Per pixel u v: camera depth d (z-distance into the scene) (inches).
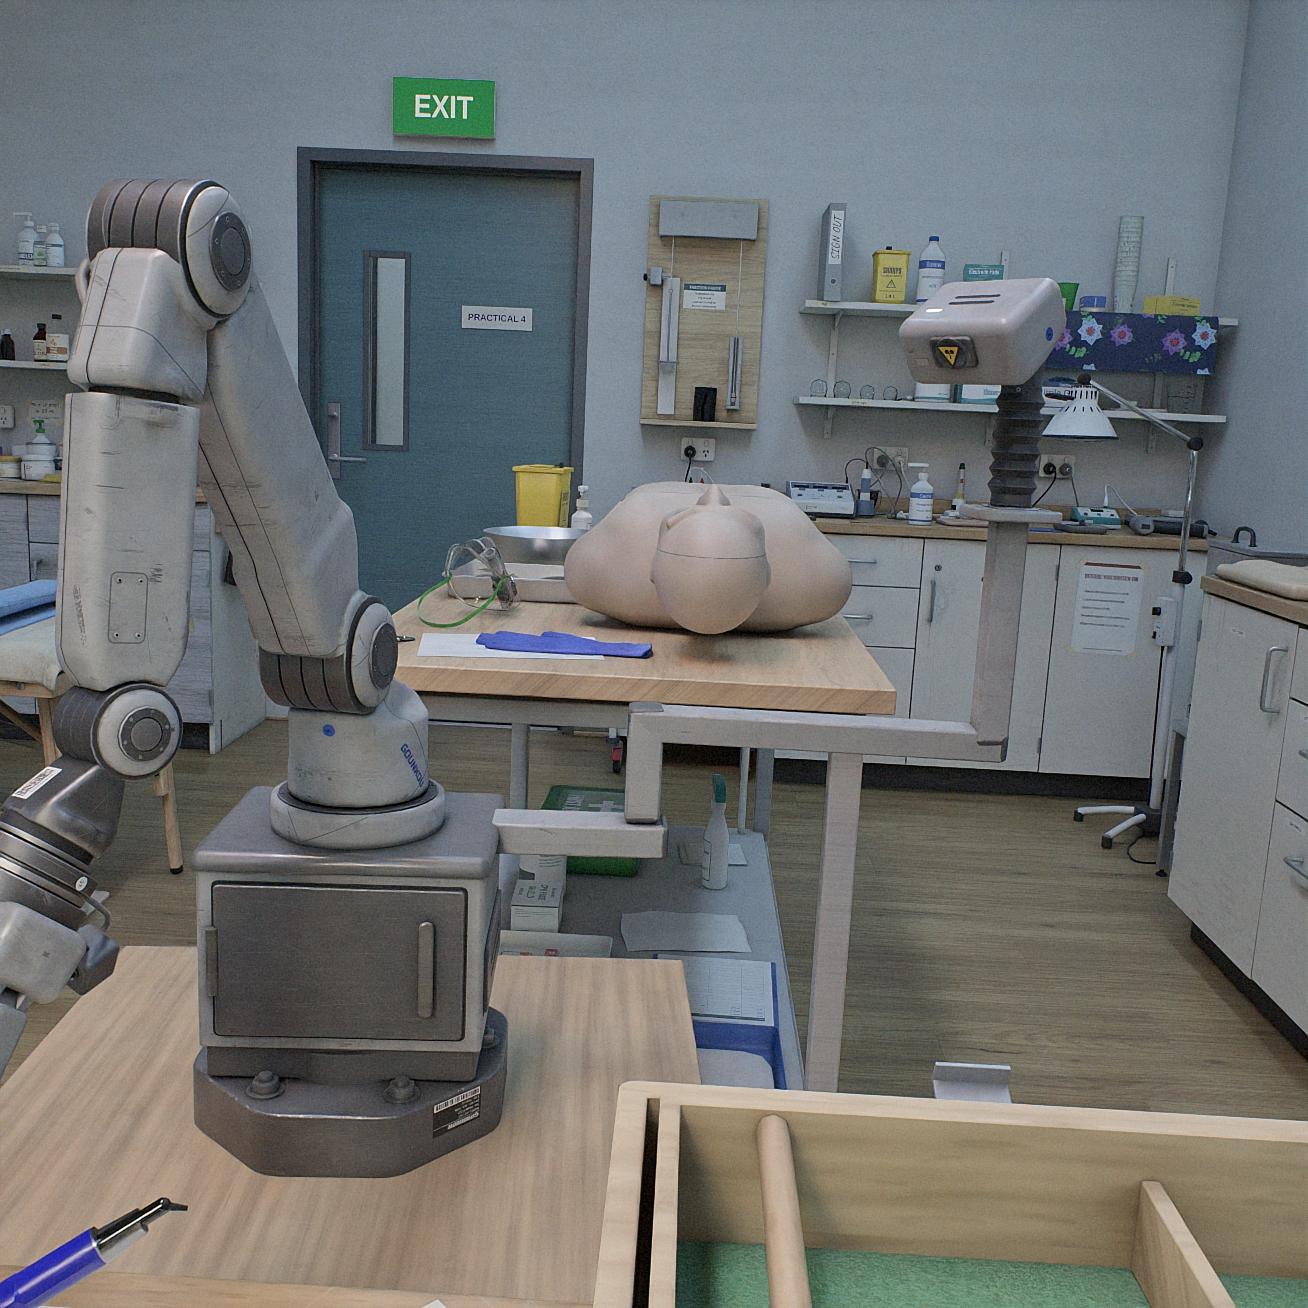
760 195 181.66
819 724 37.69
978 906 133.04
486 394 191.27
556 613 80.29
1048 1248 15.49
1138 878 143.75
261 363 28.22
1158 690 156.19
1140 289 182.06
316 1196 33.96
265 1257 31.46
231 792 159.79
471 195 186.32
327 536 31.88
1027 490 36.01
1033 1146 15.26
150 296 24.50
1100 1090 96.71
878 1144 15.32
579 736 195.42
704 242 182.38
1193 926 126.76
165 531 25.34
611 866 111.67
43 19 180.94
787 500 76.58
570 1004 45.66
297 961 35.19
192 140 183.11
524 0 178.23
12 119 183.49
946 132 179.29
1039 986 114.44
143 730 25.01
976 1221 15.46
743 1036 82.21
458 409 191.81
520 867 105.66
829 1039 66.21
